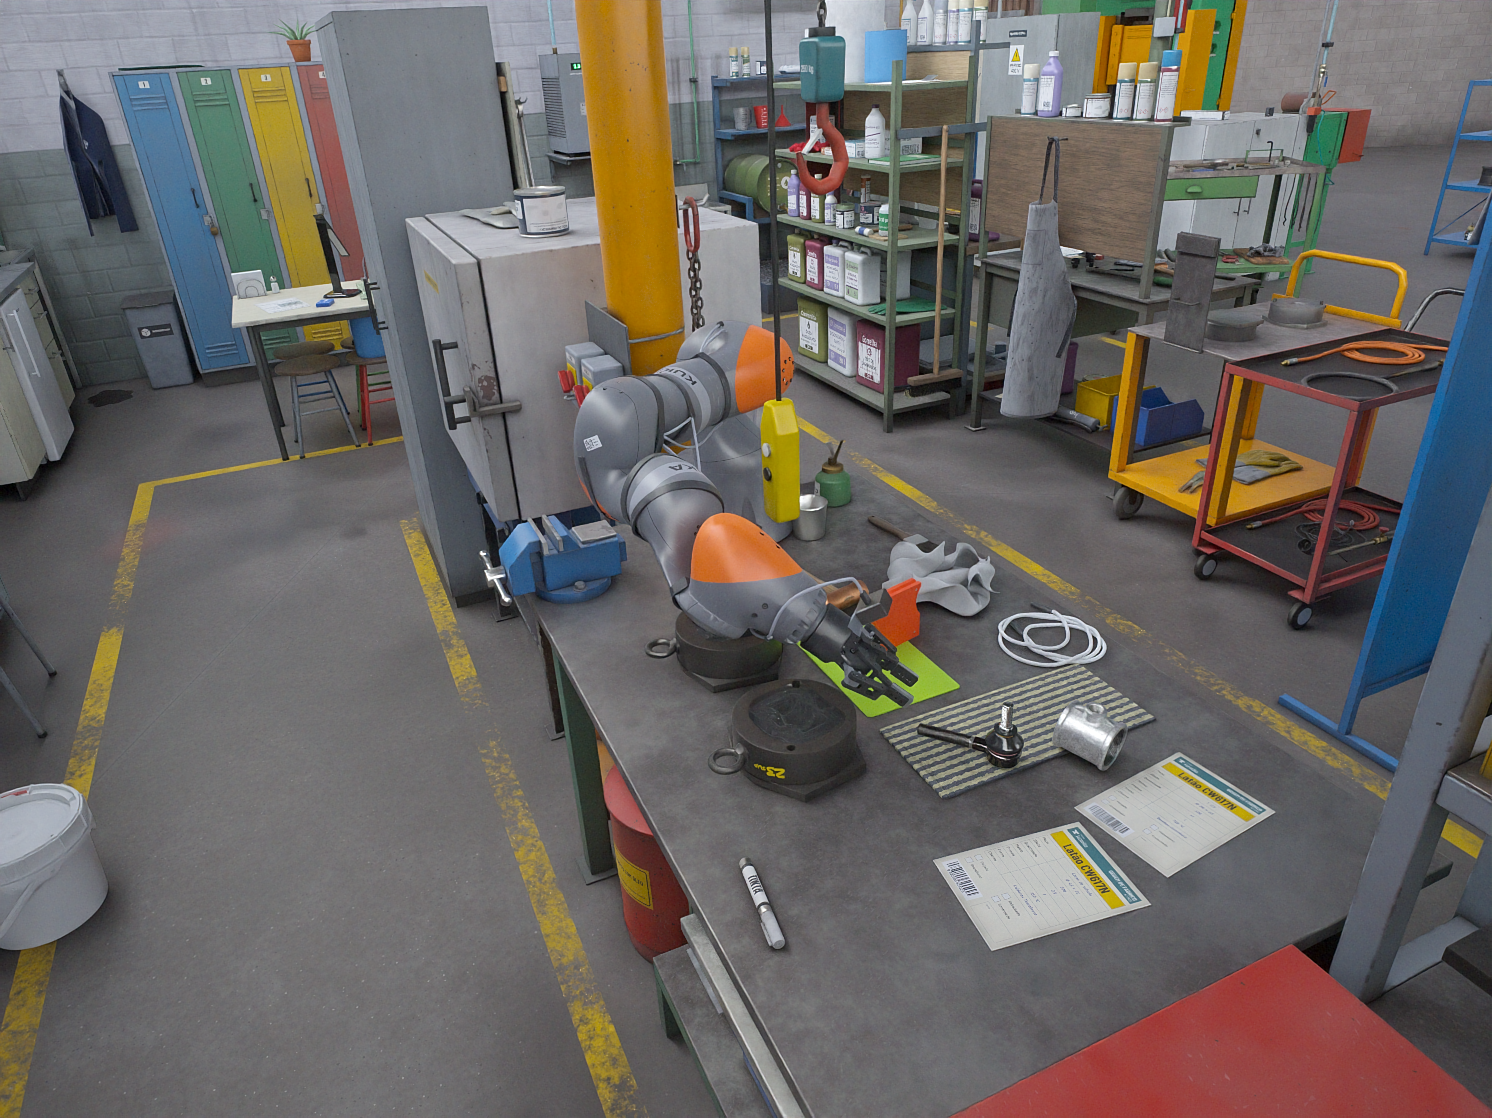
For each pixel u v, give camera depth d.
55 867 2.261
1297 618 3.229
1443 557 2.587
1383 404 2.906
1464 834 2.418
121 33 5.914
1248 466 3.923
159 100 5.683
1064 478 4.449
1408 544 2.492
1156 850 1.240
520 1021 2.078
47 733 3.080
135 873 2.519
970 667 1.621
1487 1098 0.981
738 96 7.578
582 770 2.284
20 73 5.798
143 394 6.332
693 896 1.213
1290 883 1.185
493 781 2.773
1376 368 3.208
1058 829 1.281
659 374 1.733
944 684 1.579
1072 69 6.939
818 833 1.298
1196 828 1.271
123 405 6.139
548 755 2.864
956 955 1.116
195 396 6.237
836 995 1.077
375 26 2.814
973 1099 0.964
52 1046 2.079
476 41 2.933
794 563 1.377
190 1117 1.922
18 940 2.296
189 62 6.104
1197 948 1.108
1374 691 2.701
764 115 7.448
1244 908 1.155
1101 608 3.440
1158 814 1.297
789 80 7.690
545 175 7.232
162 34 5.995
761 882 1.227
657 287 2.113
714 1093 1.709
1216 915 1.148
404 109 2.928
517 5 6.714
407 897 2.402
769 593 1.338
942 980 1.087
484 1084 1.954
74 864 2.328
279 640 3.515
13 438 4.684
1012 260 4.579
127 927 2.360
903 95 5.006
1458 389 2.311
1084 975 1.084
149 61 6.022
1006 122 4.290
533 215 2.468
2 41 5.708
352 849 2.559
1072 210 4.052
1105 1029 1.024
